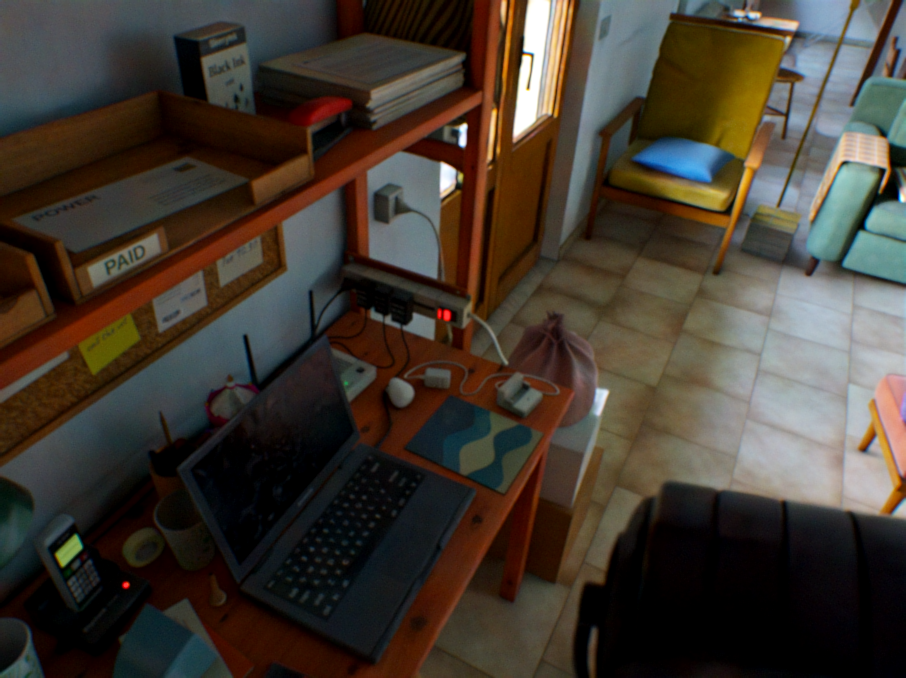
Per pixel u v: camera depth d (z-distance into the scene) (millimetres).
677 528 202
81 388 959
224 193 751
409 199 1692
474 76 1122
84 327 565
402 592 965
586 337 2794
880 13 7240
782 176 4315
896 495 2003
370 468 1149
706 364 2685
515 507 1583
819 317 3002
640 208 3826
